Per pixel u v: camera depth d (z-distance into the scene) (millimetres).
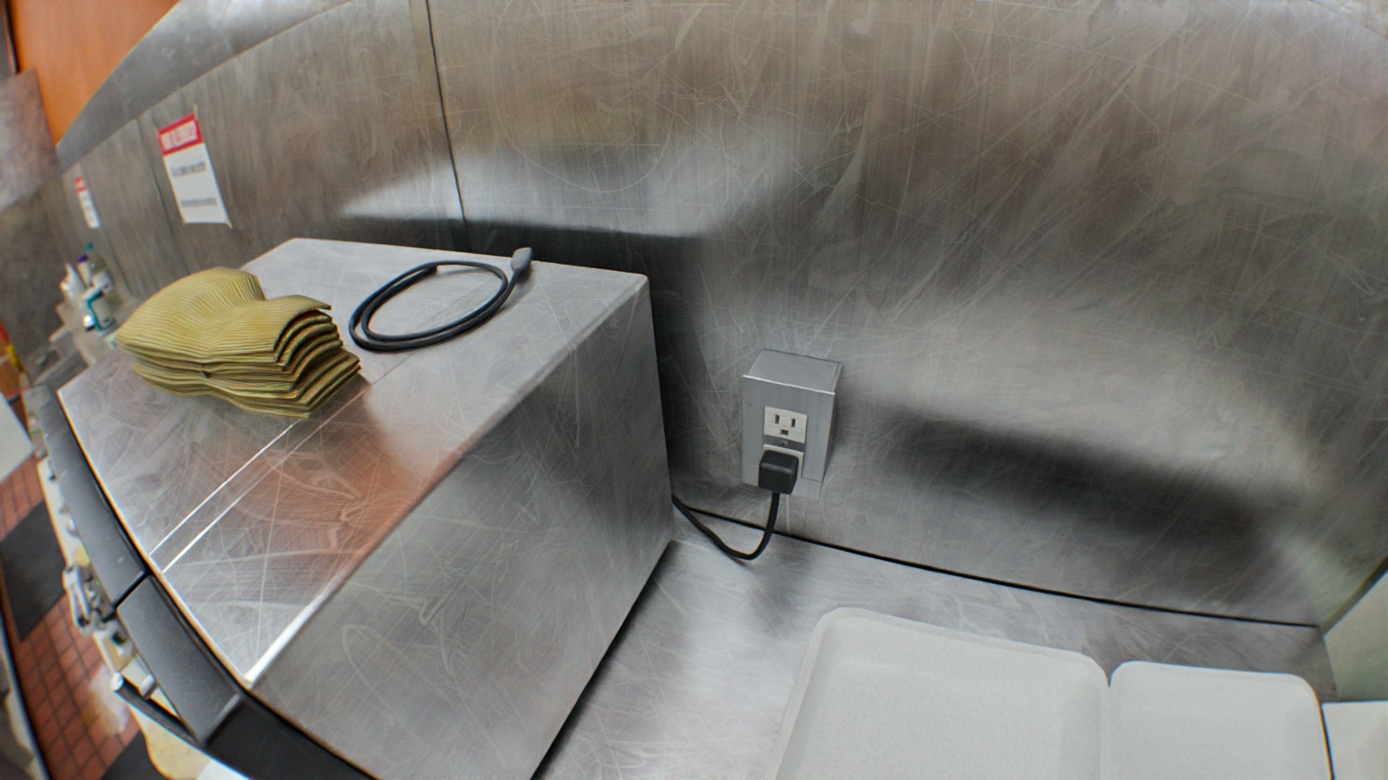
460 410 270
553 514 330
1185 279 282
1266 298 258
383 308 373
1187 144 240
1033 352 358
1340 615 329
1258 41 184
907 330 390
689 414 521
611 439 387
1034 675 333
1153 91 235
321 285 421
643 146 387
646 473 457
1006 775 288
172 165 704
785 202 372
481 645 275
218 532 193
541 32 360
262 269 476
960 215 329
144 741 1196
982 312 359
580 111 388
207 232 761
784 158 355
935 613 472
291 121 513
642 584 495
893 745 321
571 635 377
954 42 272
